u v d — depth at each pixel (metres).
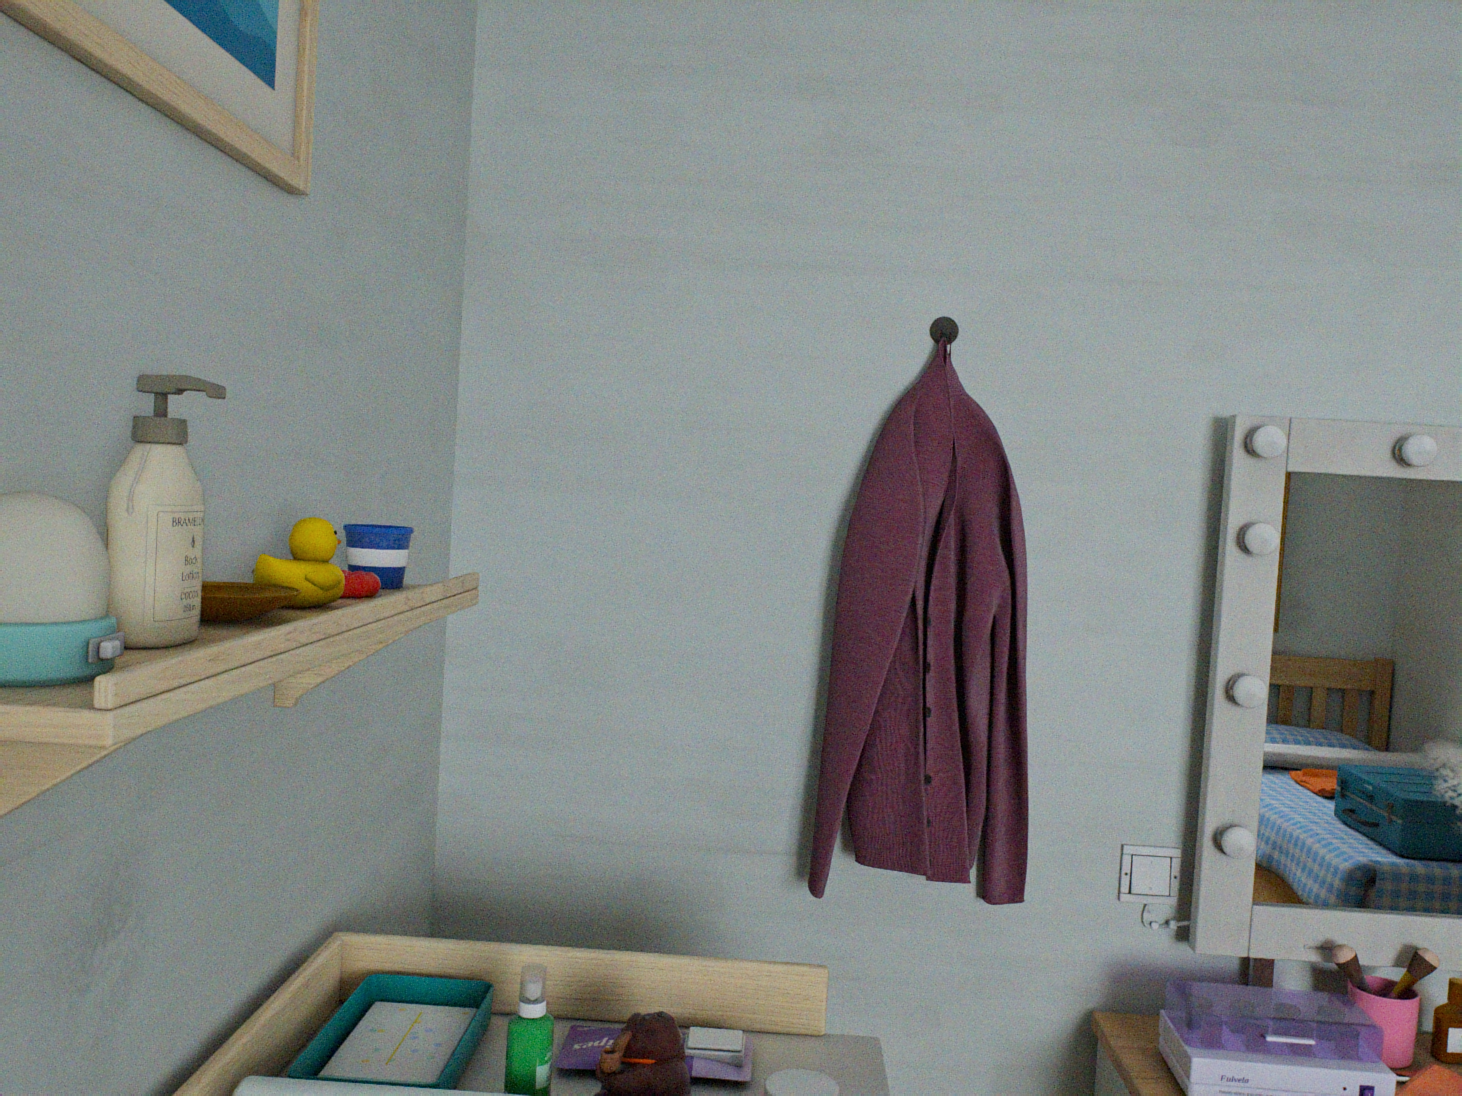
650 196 1.850
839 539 1.863
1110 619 1.858
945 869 1.806
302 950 1.360
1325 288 1.830
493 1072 1.238
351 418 1.413
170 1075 1.064
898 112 1.836
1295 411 1.838
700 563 1.870
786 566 1.867
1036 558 1.857
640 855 1.891
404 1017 1.295
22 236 0.789
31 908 0.843
